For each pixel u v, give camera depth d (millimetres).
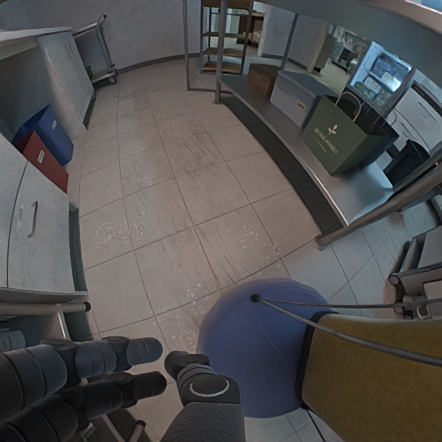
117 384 59
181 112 1055
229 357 368
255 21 2048
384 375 114
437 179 165
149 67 1578
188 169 832
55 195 499
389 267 680
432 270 361
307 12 386
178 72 1448
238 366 358
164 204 742
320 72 2193
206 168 842
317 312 423
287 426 345
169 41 1409
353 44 2381
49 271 360
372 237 753
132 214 711
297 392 302
